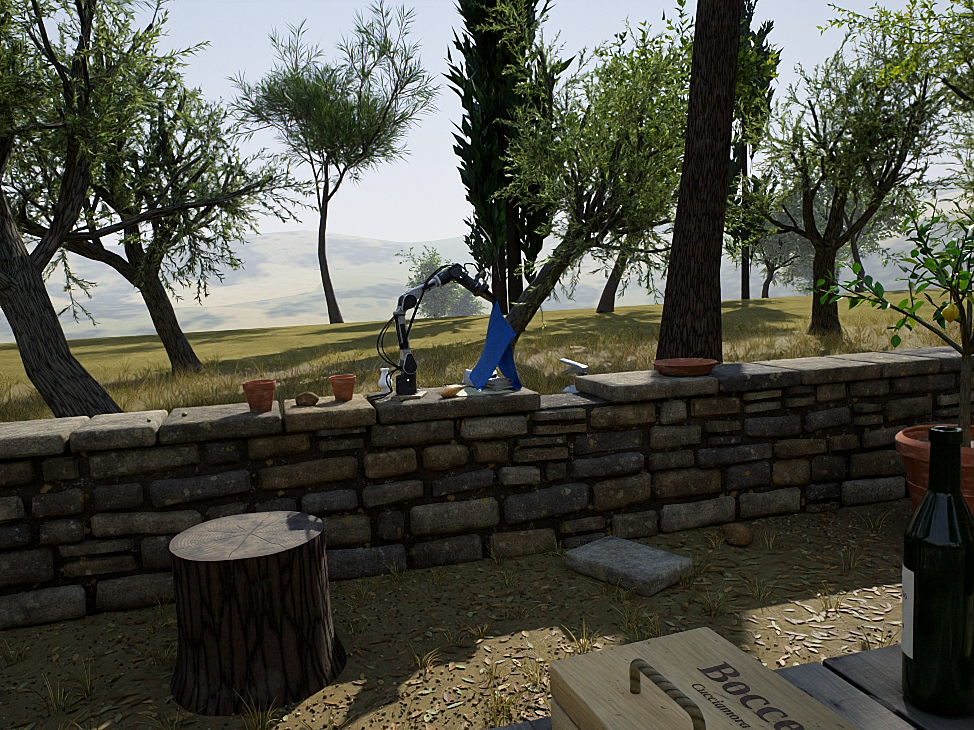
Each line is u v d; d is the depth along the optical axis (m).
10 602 2.845
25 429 2.964
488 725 2.098
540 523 3.427
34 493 2.860
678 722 0.659
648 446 3.539
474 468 3.320
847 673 0.894
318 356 13.589
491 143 17.230
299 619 2.304
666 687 0.651
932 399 3.961
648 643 0.802
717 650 0.781
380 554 3.215
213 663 2.227
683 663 0.758
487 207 17.137
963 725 0.784
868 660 0.921
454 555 3.307
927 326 3.391
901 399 3.894
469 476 3.286
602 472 3.446
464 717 2.147
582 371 4.152
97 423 3.031
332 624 2.466
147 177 10.446
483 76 24.695
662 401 3.537
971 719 0.794
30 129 6.318
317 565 2.374
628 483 3.479
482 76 24.711
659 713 0.674
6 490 2.833
